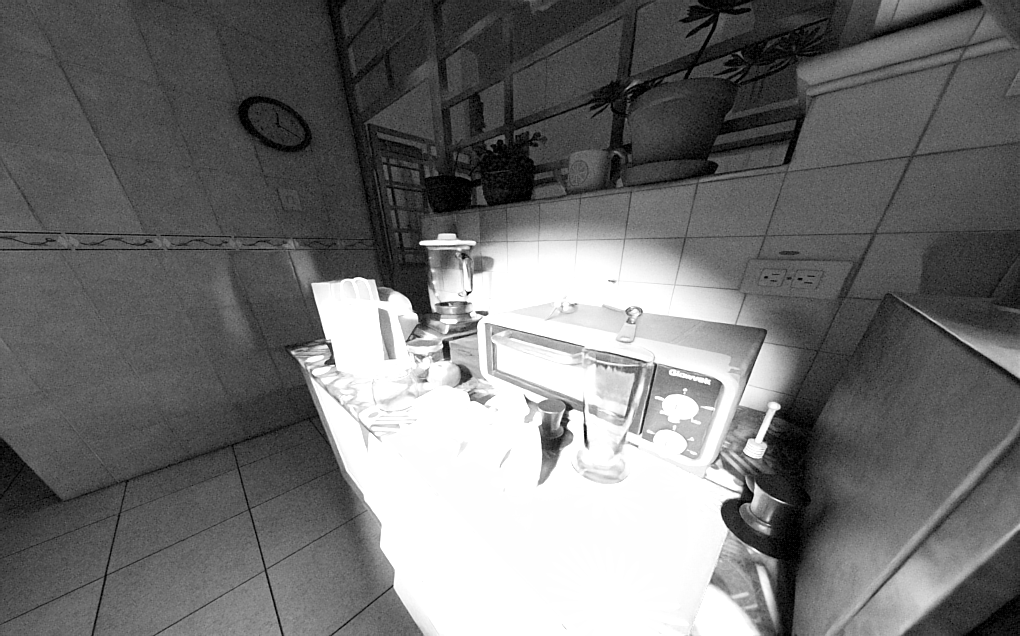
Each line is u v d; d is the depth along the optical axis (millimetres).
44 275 944
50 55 850
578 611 226
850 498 201
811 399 472
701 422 319
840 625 154
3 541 955
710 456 321
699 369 300
